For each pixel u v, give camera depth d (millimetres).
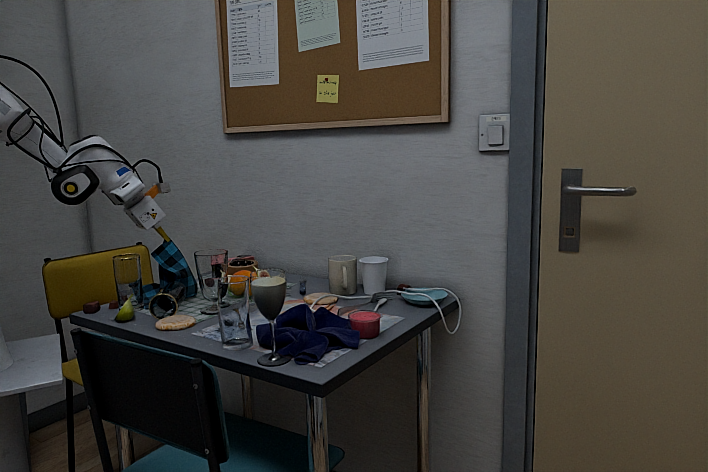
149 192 1422
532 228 1285
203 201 1924
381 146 1481
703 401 1140
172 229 2047
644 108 1117
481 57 1290
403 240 1489
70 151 1314
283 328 1098
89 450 2081
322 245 1652
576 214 1221
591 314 1240
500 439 1418
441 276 1440
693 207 1096
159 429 984
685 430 1168
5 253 2100
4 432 1215
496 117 1283
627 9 1107
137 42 1992
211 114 1833
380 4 1402
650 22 1088
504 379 1373
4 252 2096
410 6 1356
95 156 1319
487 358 1403
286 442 1228
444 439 1515
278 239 1750
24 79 2111
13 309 2139
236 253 1871
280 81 1628
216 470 902
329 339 1123
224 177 1845
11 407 1231
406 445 1592
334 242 1624
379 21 1411
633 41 1110
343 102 1514
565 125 1208
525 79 1229
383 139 1474
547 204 1257
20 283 2153
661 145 1111
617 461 1259
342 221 1595
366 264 1441
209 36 1781
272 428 1296
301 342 1051
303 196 1663
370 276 1445
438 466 1540
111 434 2194
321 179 1614
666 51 1081
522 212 1281
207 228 1935
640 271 1169
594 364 1254
